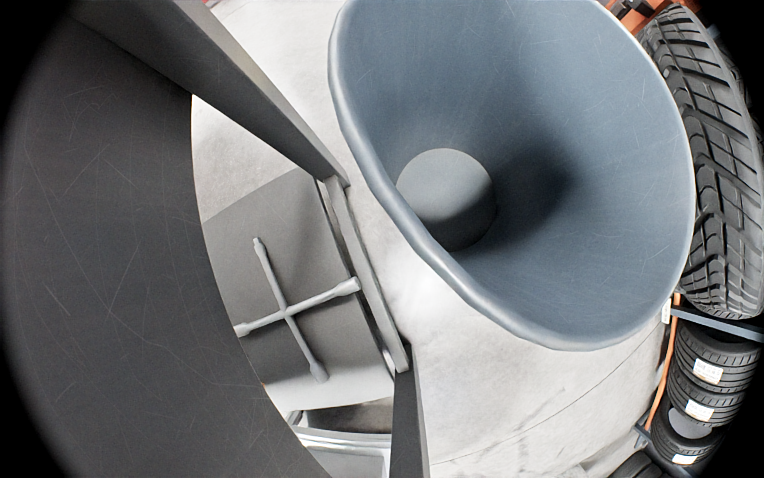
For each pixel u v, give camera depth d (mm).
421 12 142
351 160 606
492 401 575
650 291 81
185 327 81
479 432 577
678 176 76
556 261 229
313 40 616
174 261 88
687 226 65
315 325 444
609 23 70
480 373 579
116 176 55
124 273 55
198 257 108
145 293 64
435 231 579
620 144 153
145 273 67
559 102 223
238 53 124
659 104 75
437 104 354
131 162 65
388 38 148
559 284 177
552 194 318
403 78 230
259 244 431
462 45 209
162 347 62
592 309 110
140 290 61
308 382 448
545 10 113
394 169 463
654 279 84
